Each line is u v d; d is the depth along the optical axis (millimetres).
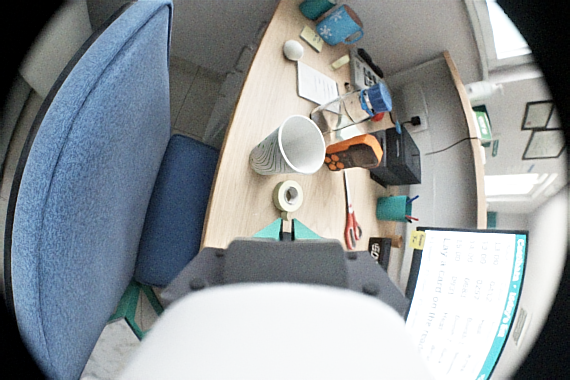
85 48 68
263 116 325
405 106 659
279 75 347
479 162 347
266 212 326
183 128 890
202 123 949
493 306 204
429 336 313
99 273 145
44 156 54
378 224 562
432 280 365
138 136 199
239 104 298
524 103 338
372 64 525
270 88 334
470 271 285
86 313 106
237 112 296
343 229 449
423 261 402
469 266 291
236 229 295
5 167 262
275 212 337
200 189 515
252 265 58
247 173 307
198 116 934
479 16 209
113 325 253
